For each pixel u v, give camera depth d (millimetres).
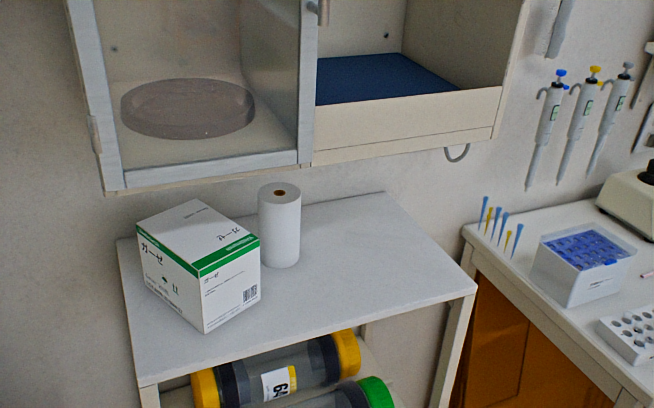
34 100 676
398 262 802
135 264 763
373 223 887
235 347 643
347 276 767
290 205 721
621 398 816
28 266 782
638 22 1030
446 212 1083
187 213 700
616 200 1135
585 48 1009
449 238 1127
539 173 1138
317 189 922
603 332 852
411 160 975
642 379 793
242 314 691
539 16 928
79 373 914
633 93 1128
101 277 838
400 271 784
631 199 1103
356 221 889
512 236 1084
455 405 1343
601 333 856
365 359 1099
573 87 976
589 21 980
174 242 646
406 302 728
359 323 704
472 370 1251
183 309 670
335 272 773
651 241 1091
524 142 1071
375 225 882
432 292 749
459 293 760
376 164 947
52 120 696
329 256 804
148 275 707
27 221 749
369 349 1123
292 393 1019
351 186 949
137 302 699
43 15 635
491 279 1054
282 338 660
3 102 664
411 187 1009
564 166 1023
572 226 1129
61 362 888
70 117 702
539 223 1131
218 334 659
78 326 867
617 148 1200
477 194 1093
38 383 891
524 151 1085
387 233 864
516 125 1038
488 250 1043
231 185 849
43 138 702
